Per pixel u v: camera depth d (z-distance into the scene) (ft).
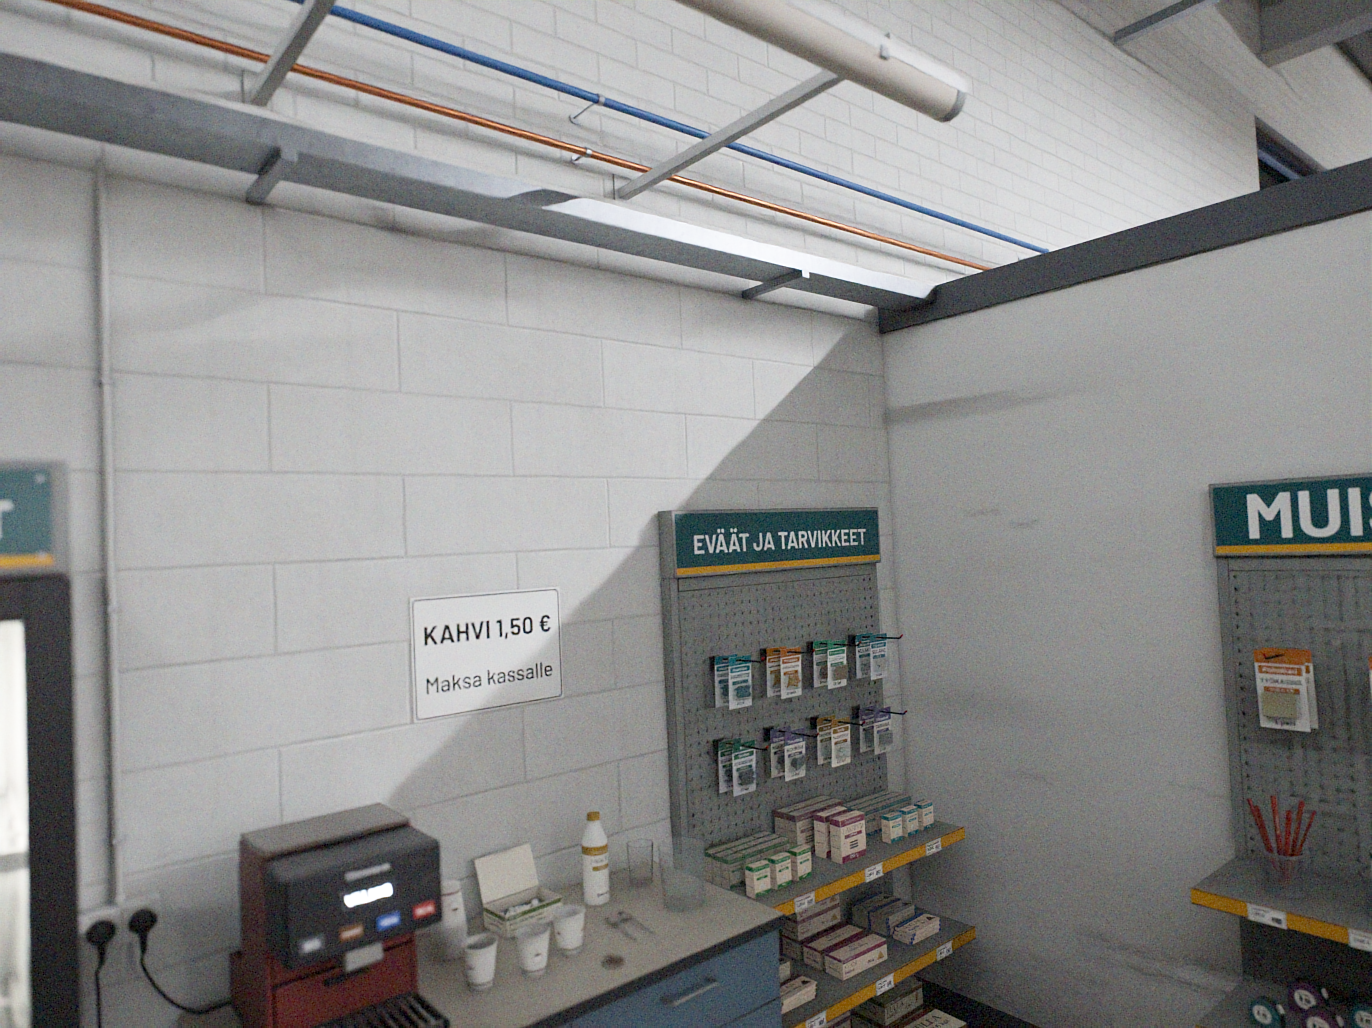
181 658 6.000
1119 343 8.831
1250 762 7.855
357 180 6.317
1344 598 7.308
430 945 6.737
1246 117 19.920
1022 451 9.644
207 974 5.998
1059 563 9.341
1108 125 15.445
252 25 6.509
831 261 9.211
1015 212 13.286
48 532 3.775
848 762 9.482
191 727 6.016
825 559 9.847
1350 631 7.280
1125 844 8.855
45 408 5.595
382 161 6.197
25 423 5.526
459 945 6.541
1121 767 8.875
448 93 7.480
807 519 9.696
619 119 8.622
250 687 6.262
